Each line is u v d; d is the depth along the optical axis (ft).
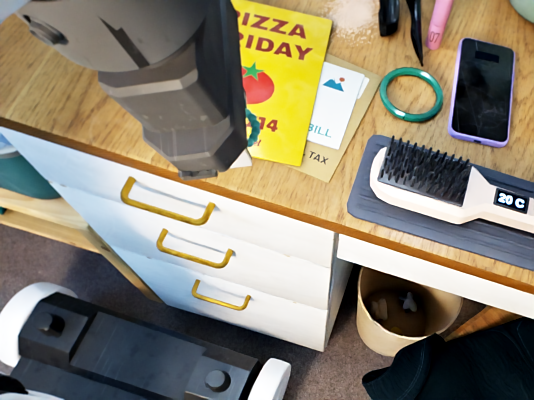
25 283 3.754
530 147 1.772
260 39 1.717
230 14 0.904
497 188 1.570
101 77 0.737
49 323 2.909
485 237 1.614
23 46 1.594
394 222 1.581
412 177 1.527
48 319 2.915
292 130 1.622
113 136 1.543
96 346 3.089
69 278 3.814
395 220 1.584
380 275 3.795
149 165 1.542
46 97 1.550
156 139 0.860
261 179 1.573
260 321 3.282
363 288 3.696
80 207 2.170
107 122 1.555
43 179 2.332
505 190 1.572
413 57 1.821
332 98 1.693
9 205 2.545
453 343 2.494
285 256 2.053
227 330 3.871
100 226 2.340
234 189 1.551
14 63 1.570
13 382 1.660
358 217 1.570
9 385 1.662
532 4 1.872
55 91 1.561
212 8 0.829
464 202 1.538
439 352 2.436
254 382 3.413
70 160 1.748
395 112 1.700
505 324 2.538
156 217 2.036
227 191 1.562
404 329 4.061
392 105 1.705
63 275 3.814
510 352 2.460
